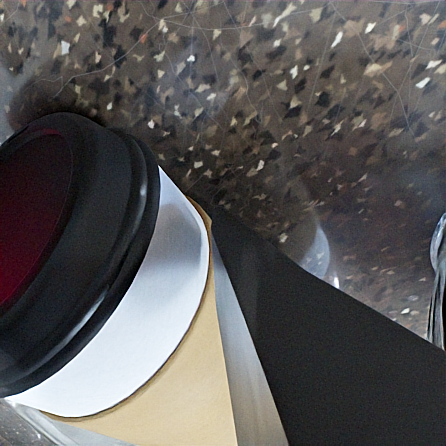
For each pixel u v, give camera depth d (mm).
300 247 149
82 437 314
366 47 100
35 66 126
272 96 115
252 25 104
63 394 111
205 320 112
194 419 124
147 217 102
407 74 102
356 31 98
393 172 120
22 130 132
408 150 115
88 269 98
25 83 131
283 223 144
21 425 335
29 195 119
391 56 100
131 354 107
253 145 127
